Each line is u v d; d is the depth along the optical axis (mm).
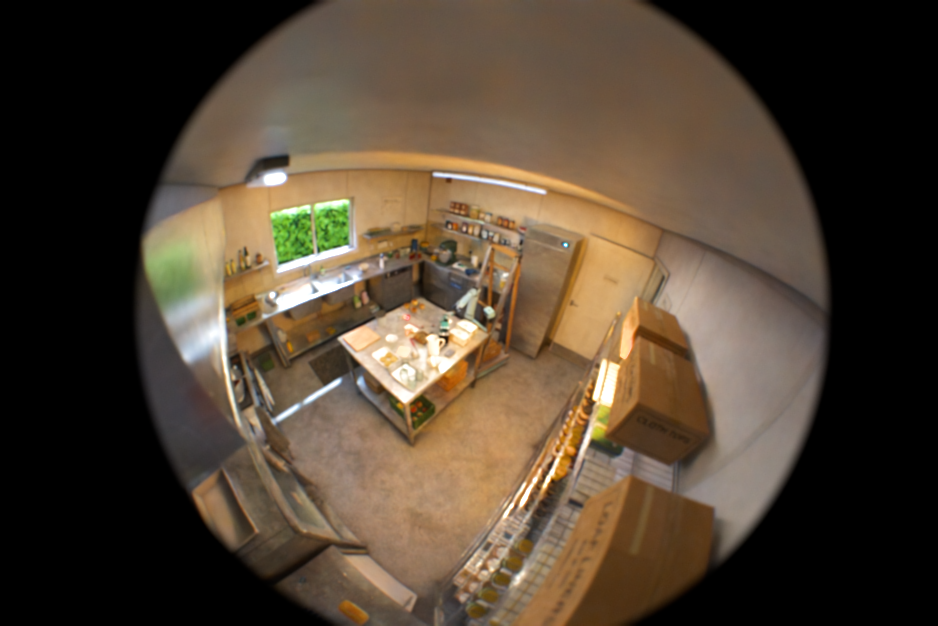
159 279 96
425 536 1336
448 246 3909
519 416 2676
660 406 502
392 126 230
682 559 139
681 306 1191
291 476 931
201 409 162
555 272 2835
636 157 164
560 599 163
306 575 393
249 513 382
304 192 2309
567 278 3006
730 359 508
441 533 1389
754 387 329
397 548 1177
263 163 331
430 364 1969
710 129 52
